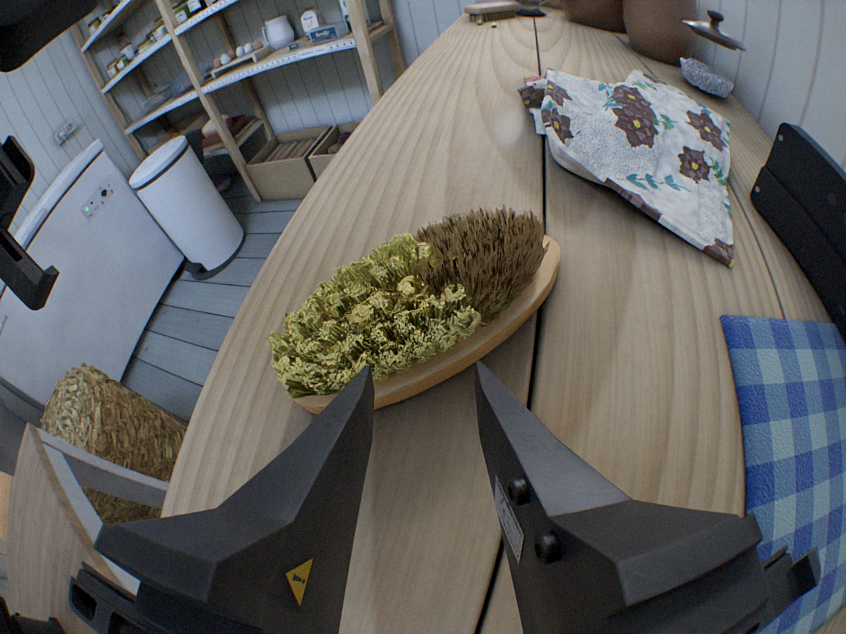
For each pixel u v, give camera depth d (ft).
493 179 0.708
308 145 4.965
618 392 0.439
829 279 0.366
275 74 4.215
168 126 5.131
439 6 3.037
